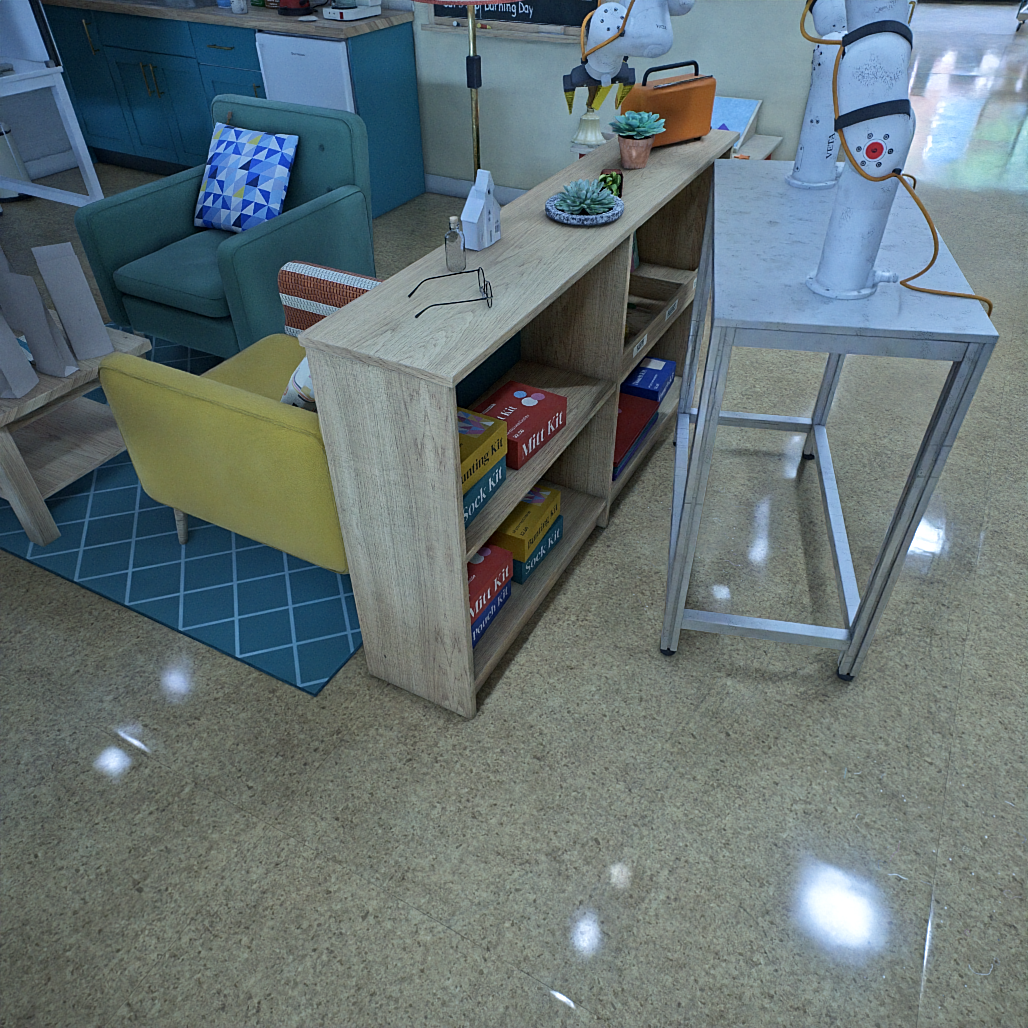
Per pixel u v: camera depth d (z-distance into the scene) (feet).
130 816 5.558
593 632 6.805
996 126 18.730
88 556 7.614
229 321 9.206
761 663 6.526
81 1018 4.620
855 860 5.257
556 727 6.064
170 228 10.131
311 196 10.158
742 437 9.077
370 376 4.493
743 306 4.801
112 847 5.390
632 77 5.463
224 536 7.815
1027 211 14.457
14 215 14.923
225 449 6.162
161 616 6.994
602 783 5.695
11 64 11.617
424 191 15.899
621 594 7.154
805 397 9.727
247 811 5.568
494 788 5.673
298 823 5.492
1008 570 7.347
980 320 4.598
